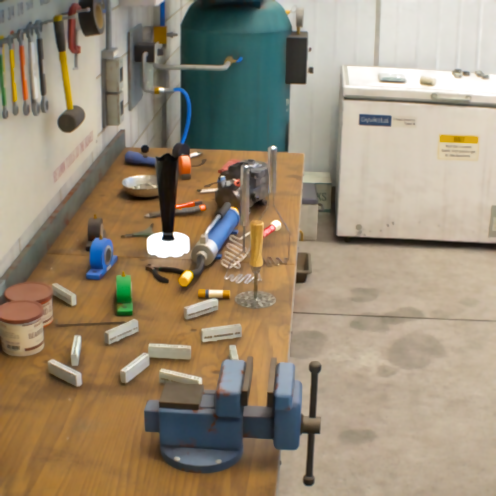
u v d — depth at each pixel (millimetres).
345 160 4871
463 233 4970
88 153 2993
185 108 4246
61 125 2466
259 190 2850
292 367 1643
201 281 2379
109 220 2787
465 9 5224
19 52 2145
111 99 3199
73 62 2730
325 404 3518
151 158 3295
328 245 5047
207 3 4030
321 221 5397
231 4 4018
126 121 3647
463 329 4122
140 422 1757
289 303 2266
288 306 2250
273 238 2670
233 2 4020
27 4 2239
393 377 3715
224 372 1619
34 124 2382
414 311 4292
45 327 2119
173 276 2406
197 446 1624
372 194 4929
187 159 3158
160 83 4394
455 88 4768
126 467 1617
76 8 2526
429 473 3095
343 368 3782
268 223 2784
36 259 2442
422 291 4503
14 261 2298
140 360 1924
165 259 2511
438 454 3202
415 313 4272
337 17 5305
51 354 1999
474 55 5322
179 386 1654
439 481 3050
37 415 1767
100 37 3114
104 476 1589
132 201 2952
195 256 2437
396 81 4876
